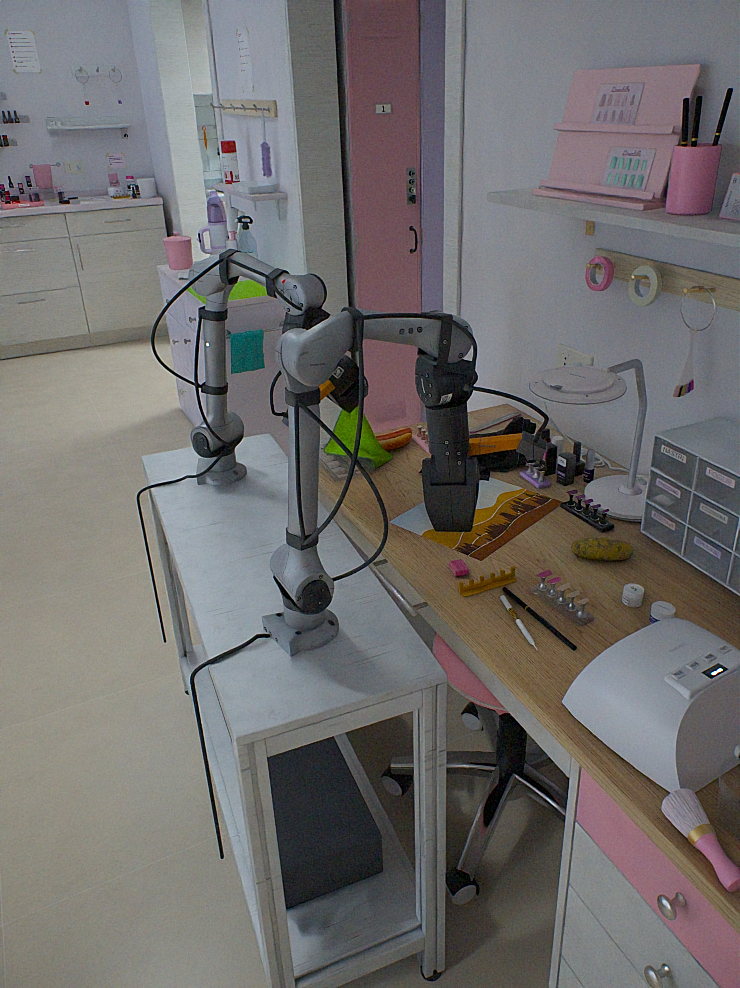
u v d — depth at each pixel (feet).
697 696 3.042
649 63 4.592
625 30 4.698
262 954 4.612
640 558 4.486
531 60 5.493
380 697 3.729
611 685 3.203
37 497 10.922
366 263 10.522
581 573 4.369
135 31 15.963
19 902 5.474
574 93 4.954
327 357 3.463
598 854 3.485
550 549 4.602
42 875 5.651
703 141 4.375
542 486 5.288
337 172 9.940
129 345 17.335
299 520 3.712
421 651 3.987
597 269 5.286
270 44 9.706
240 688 3.788
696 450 4.206
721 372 4.609
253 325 10.669
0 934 5.277
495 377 6.797
